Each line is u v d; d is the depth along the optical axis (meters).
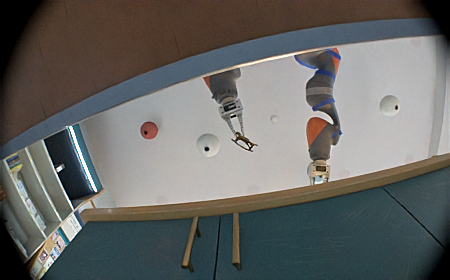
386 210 0.376
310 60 0.871
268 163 2.733
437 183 0.393
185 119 2.550
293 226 0.411
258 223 0.442
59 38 0.231
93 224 0.511
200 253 0.383
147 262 0.370
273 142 2.630
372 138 2.572
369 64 2.228
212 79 0.800
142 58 0.245
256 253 0.362
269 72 2.331
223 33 0.234
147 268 0.354
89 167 2.114
